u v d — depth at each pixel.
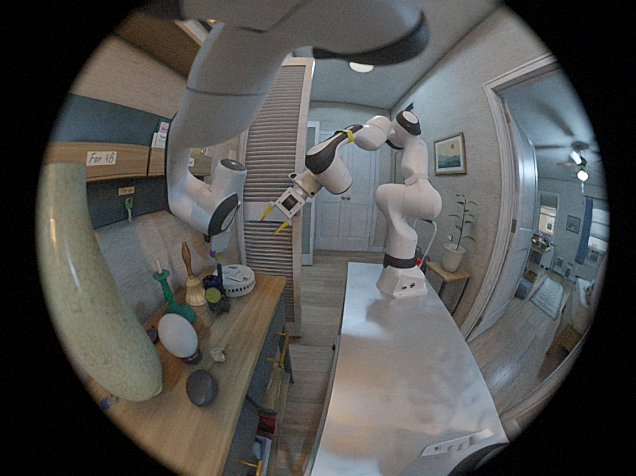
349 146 2.661
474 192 0.876
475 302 0.721
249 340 0.253
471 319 0.703
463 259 0.992
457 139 0.964
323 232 2.986
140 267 0.200
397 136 0.580
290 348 0.972
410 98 1.636
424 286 0.566
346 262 2.589
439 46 0.484
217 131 0.131
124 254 0.149
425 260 1.278
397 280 0.528
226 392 0.117
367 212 2.907
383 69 1.274
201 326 0.245
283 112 0.771
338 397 0.182
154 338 0.132
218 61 0.063
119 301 0.053
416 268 0.545
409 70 1.126
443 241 1.318
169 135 0.132
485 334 0.689
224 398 0.104
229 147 0.617
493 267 0.626
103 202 0.079
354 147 2.672
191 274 0.317
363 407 0.151
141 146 0.145
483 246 0.768
